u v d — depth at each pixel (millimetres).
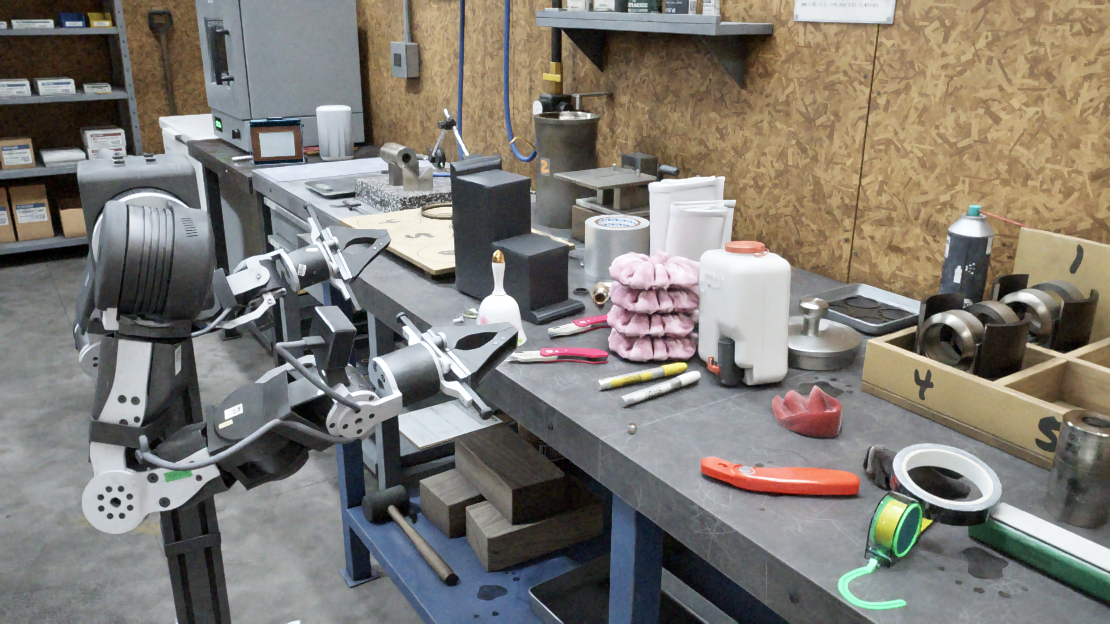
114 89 5009
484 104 2696
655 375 1226
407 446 2501
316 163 3100
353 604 2155
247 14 3088
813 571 823
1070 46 1257
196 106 5474
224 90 3300
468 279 1560
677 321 1281
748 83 1780
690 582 1893
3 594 2184
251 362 3578
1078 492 885
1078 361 1119
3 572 2267
